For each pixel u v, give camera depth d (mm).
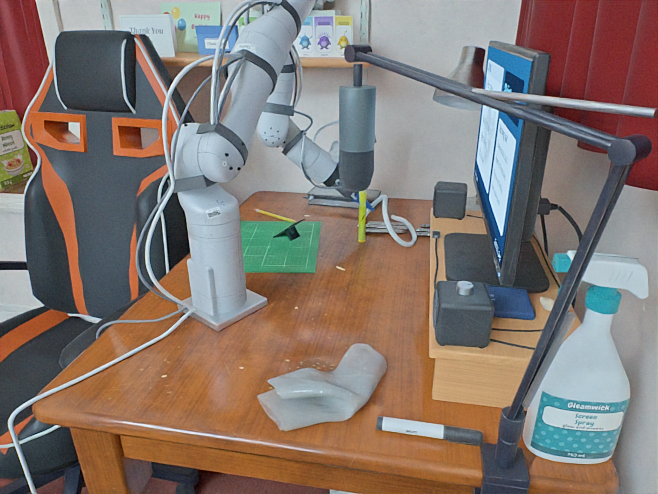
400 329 869
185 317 871
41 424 999
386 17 1379
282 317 906
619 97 633
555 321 477
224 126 772
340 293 986
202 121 1600
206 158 765
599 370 551
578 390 558
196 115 1595
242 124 801
